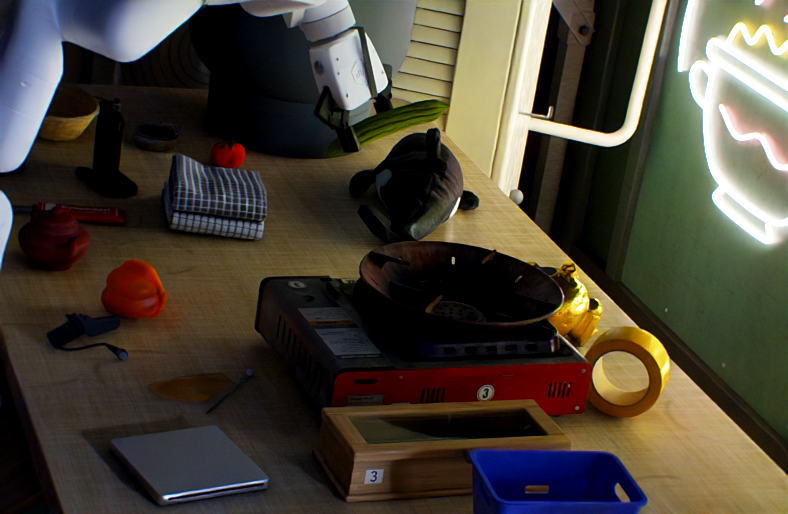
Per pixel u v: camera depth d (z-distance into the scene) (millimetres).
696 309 4090
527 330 2539
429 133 3157
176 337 2605
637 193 4341
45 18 2429
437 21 3762
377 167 3260
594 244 4555
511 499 2259
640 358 2540
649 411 2610
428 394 2523
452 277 2656
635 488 2206
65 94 3380
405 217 3040
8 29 2414
